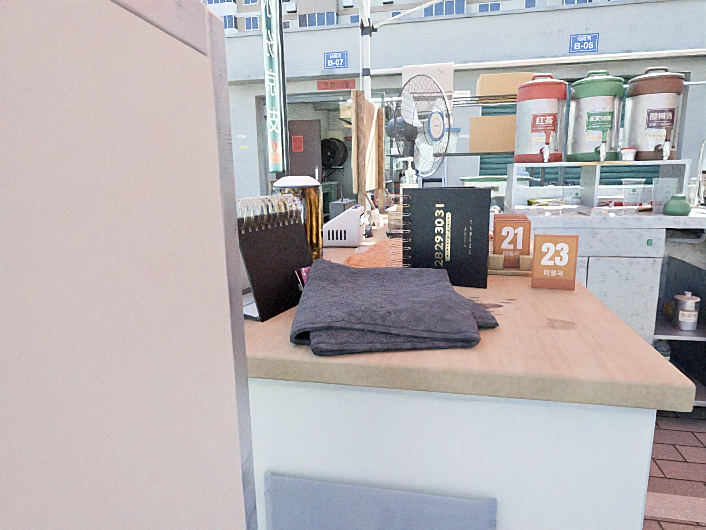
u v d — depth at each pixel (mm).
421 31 6243
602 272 1829
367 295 508
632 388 367
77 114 157
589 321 508
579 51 5904
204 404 259
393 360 413
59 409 149
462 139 6404
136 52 192
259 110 7068
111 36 176
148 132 201
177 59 227
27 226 136
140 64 195
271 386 450
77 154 157
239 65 6841
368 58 2436
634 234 1779
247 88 6884
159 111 210
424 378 402
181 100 231
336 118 11877
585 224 1807
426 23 6211
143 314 198
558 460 405
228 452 295
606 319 514
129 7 188
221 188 283
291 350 441
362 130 1386
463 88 6274
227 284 294
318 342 426
